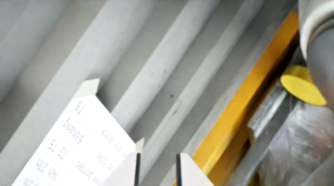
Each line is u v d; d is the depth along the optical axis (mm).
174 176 878
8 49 477
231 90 877
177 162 270
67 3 506
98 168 657
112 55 607
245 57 856
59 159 585
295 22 975
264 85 993
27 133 519
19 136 512
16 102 505
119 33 596
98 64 595
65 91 531
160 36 624
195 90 768
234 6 743
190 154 883
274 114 962
